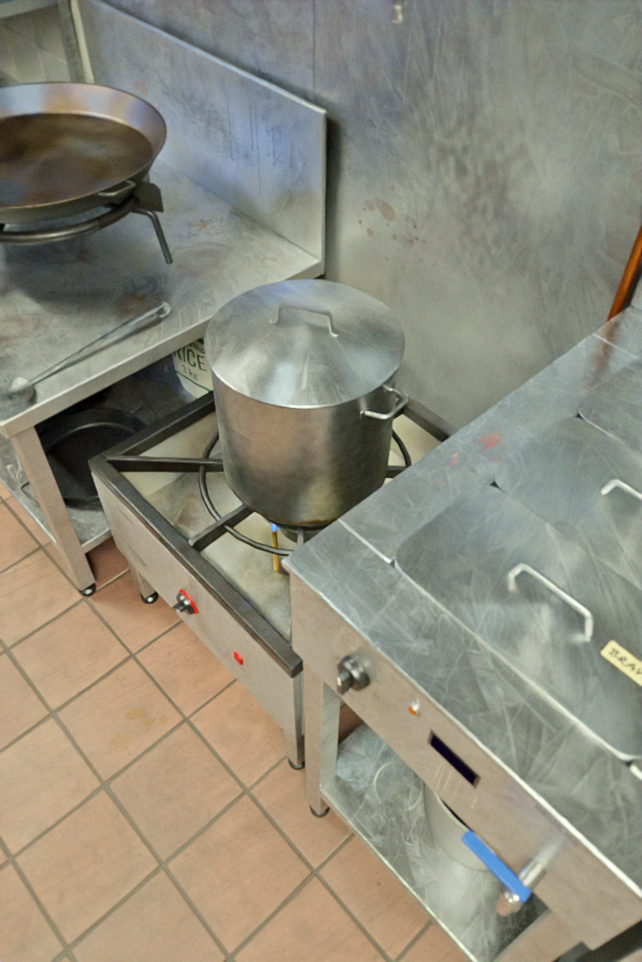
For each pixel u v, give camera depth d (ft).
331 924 4.530
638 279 3.797
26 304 5.106
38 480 4.906
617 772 2.290
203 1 5.144
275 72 4.980
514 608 2.637
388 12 4.078
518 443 3.184
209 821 4.904
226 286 5.271
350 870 4.725
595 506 2.941
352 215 5.148
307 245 5.526
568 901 2.534
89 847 4.789
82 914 4.544
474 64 3.854
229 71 5.159
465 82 3.949
